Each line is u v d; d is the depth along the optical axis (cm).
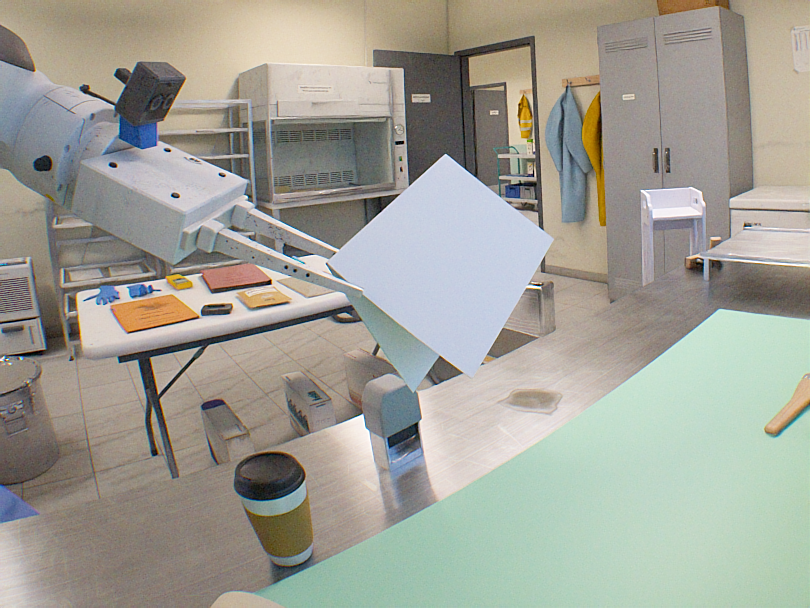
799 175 314.7
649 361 81.3
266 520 34.2
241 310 150.4
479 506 46.4
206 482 45.8
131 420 180.5
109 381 212.3
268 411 208.8
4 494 45.8
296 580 33.5
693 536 39.5
